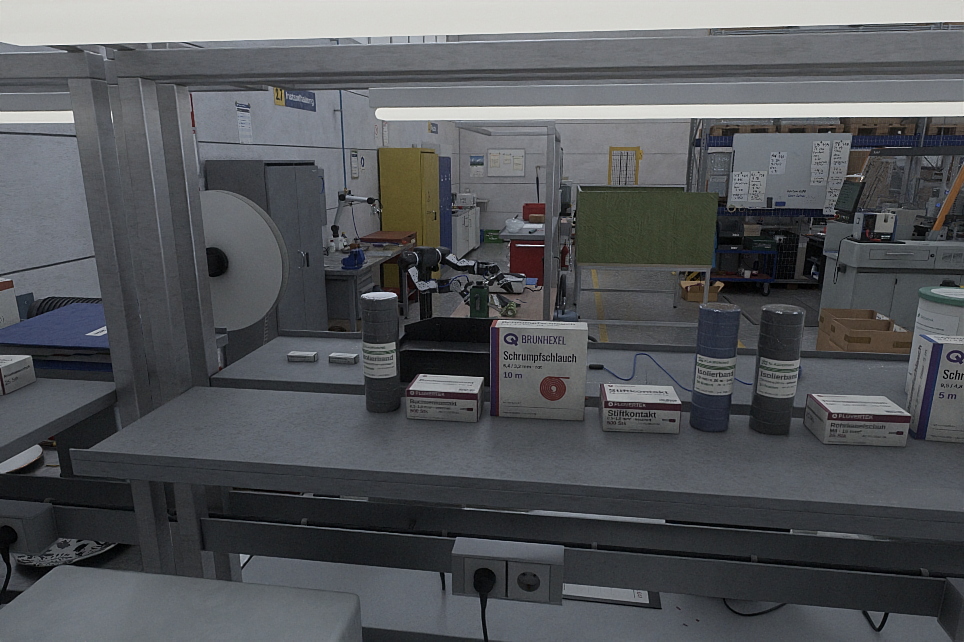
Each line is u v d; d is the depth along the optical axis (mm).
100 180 1037
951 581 1005
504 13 428
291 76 978
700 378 951
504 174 13967
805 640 1258
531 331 975
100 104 1021
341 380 1184
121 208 1077
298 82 1054
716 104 1396
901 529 733
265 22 452
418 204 8346
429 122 11105
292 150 5809
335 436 945
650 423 954
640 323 6393
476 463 862
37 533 1199
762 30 8278
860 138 8491
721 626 1295
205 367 1199
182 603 832
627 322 6399
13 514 1192
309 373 1222
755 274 8734
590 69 898
